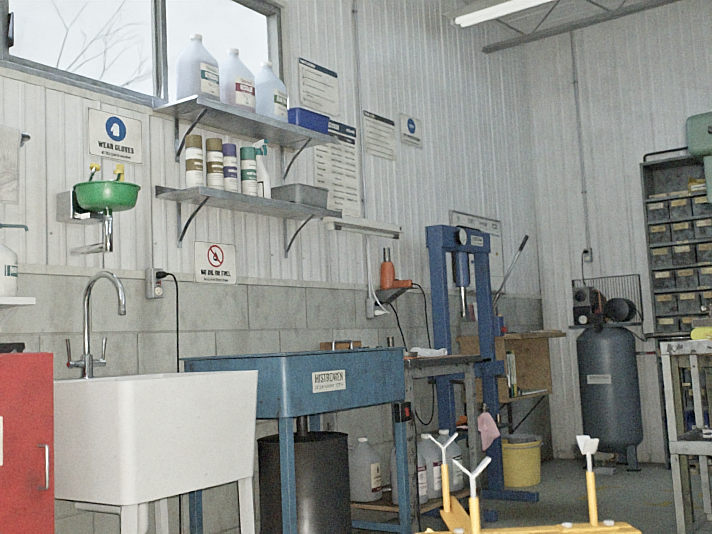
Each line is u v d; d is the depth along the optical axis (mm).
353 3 4464
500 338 4867
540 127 6339
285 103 3525
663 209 5489
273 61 3913
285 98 3530
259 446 3148
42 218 2723
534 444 5062
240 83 3293
